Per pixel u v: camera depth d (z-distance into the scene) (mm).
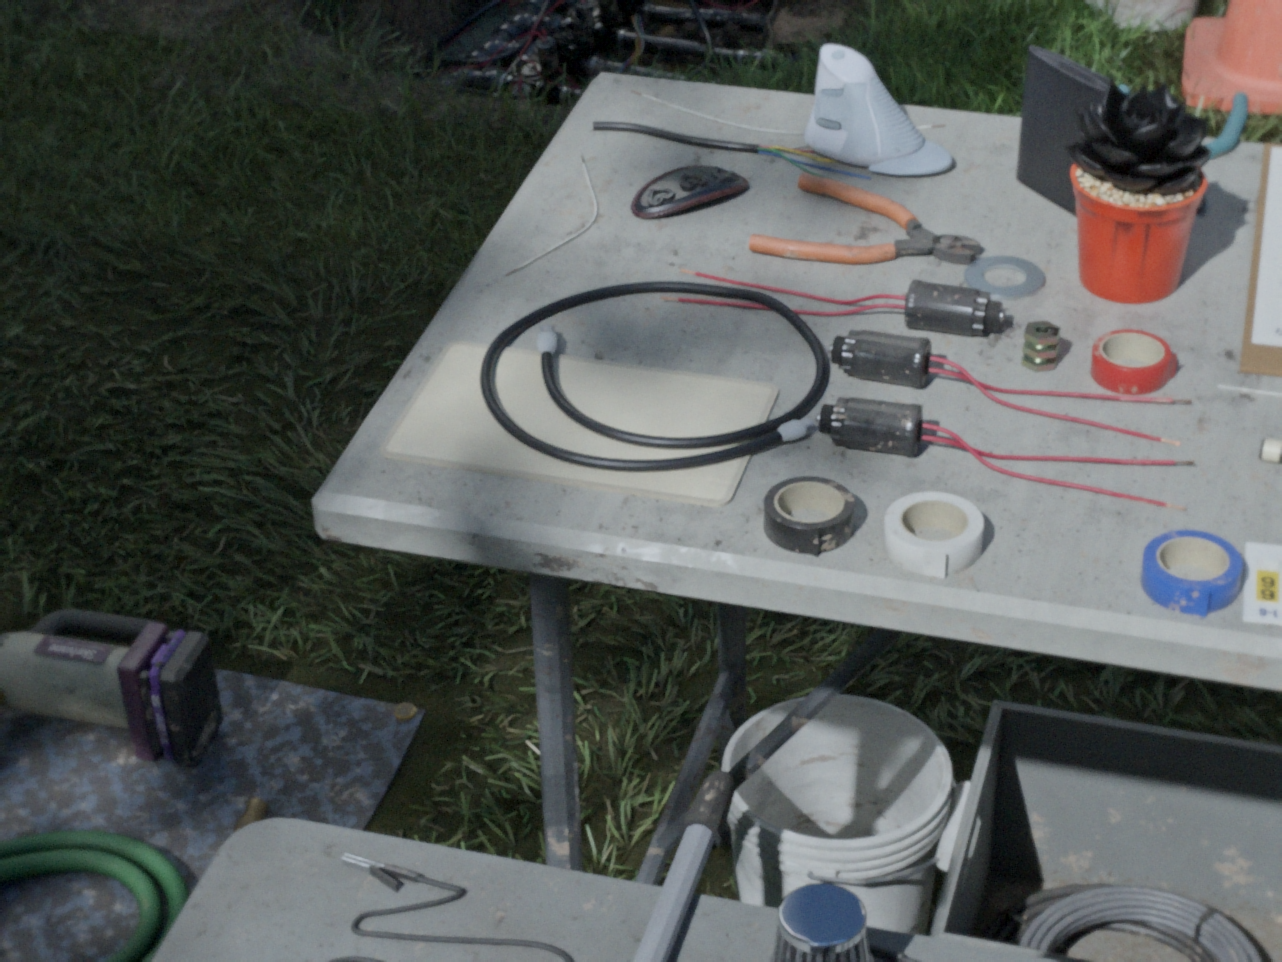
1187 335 1690
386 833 2393
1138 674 2559
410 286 3212
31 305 3194
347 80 3690
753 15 4412
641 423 1613
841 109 1884
